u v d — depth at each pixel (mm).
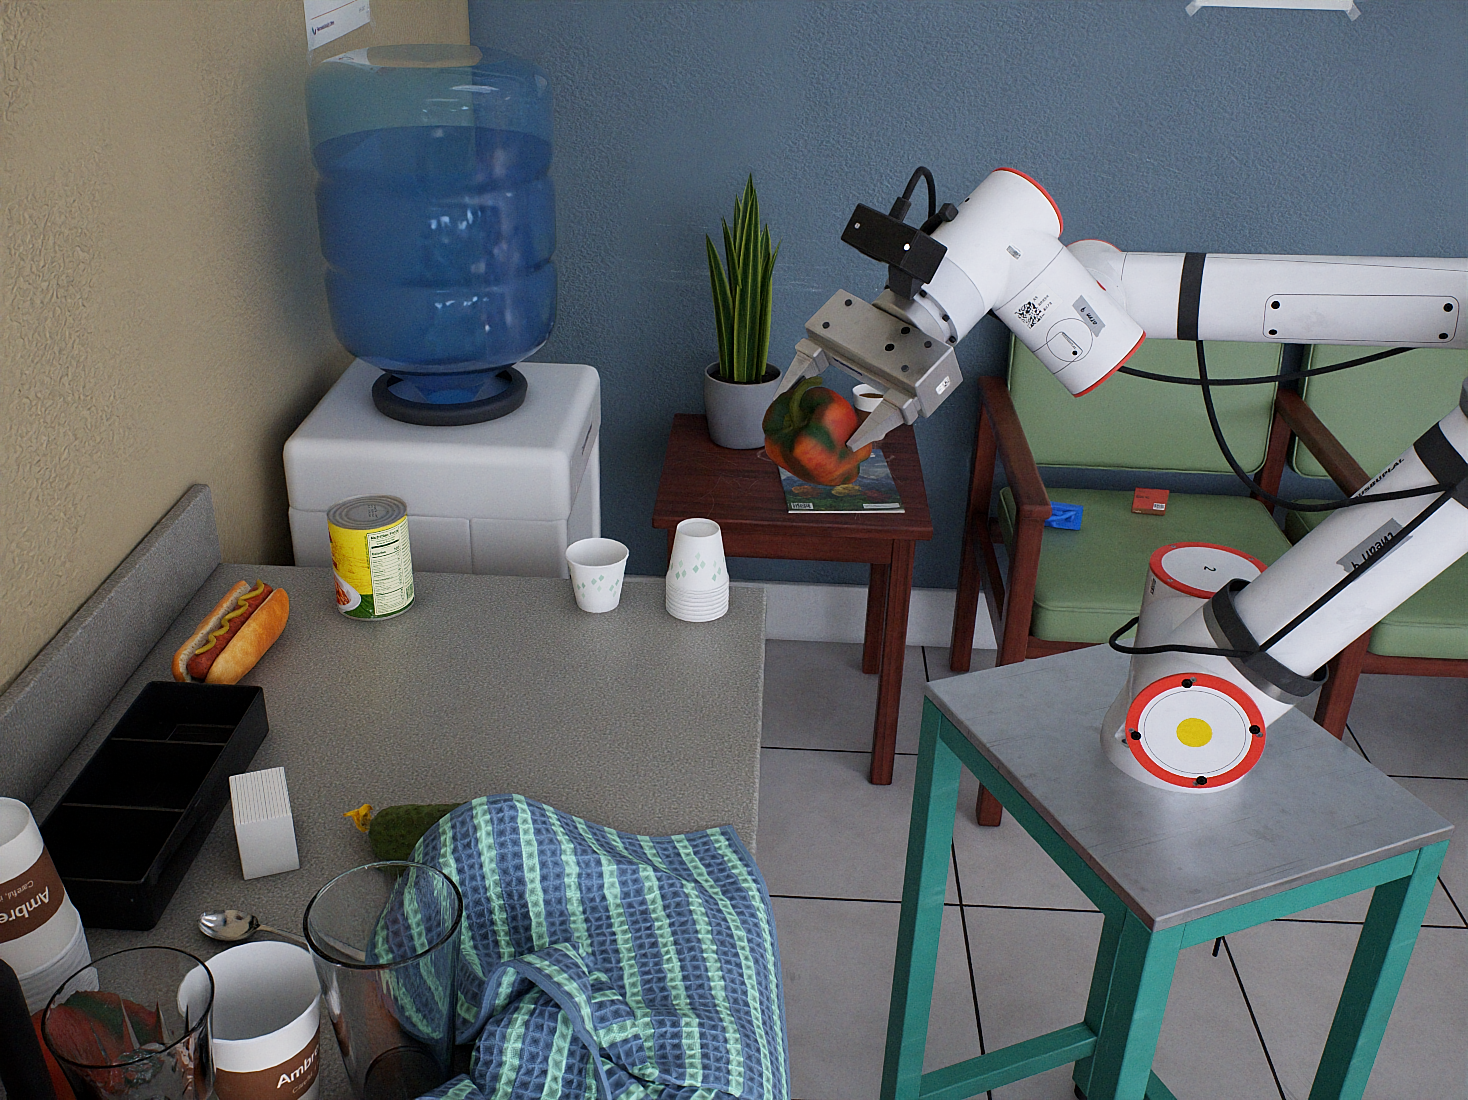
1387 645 2342
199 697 1177
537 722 1213
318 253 1777
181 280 1371
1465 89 2523
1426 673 2402
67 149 1138
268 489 1638
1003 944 2271
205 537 1410
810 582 3055
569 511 1604
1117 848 1296
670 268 2745
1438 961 2258
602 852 1003
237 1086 795
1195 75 2535
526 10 2535
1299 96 2543
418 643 1324
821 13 2515
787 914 2322
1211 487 2909
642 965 931
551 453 1565
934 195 1156
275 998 854
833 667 3011
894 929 2296
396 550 1340
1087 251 1248
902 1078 1784
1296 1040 2101
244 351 1544
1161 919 1214
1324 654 1158
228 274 1488
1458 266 1146
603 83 2588
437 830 987
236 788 1035
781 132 2615
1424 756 2771
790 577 3052
